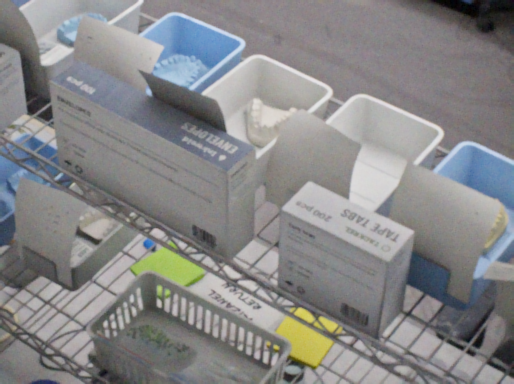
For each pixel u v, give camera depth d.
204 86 1.393
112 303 1.578
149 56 1.320
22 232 1.659
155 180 1.246
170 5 4.428
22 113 1.430
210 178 1.182
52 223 1.617
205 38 1.467
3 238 1.745
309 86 1.378
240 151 1.183
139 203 1.289
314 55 4.176
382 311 1.132
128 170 1.269
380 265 1.095
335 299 1.165
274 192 1.254
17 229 1.663
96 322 1.558
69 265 1.629
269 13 4.373
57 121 1.307
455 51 4.178
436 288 1.167
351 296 1.147
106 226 1.765
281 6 4.406
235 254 1.250
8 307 2.197
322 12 4.371
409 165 1.146
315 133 1.197
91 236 1.754
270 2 4.427
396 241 1.106
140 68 1.318
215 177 1.176
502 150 3.779
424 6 4.390
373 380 2.060
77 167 1.331
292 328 1.618
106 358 1.559
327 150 1.183
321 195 1.155
